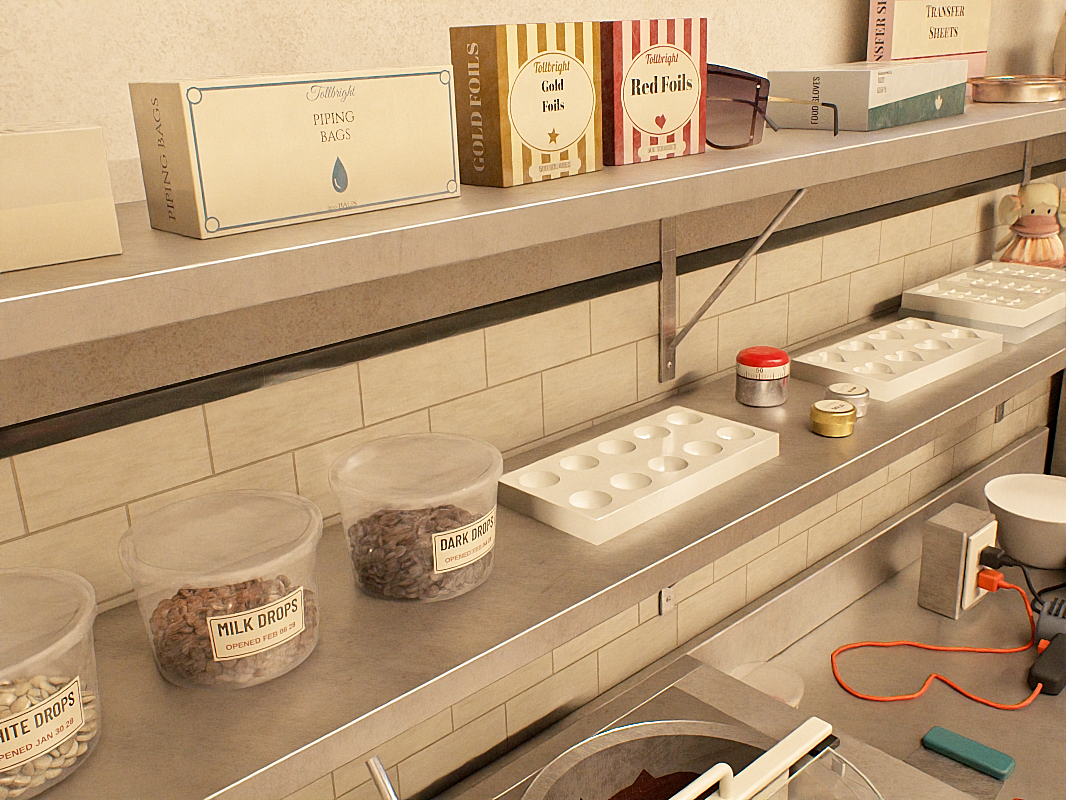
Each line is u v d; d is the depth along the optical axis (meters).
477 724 1.183
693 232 1.254
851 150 0.957
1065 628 1.505
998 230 1.809
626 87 0.867
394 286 0.977
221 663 0.732
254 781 0.655
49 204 0.560
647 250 1.205
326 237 0.615
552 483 1.021
